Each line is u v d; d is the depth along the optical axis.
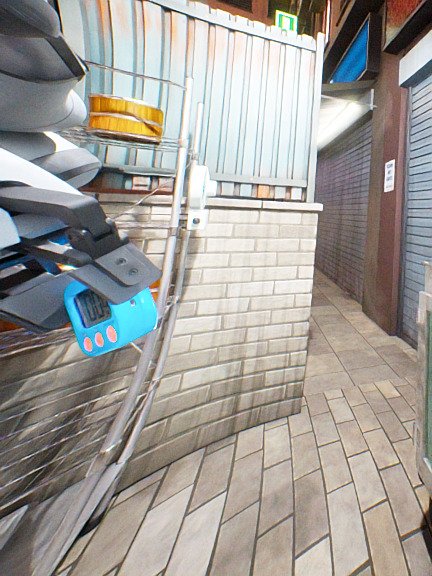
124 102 1.271
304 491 1.364
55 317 0.323
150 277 0.297
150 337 1.196
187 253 1.592
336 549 1.221
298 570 1.193
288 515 1.306
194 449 1.582
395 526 1.274
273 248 1.743
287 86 1.946
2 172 0.265
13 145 0.614
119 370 1.496
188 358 1.570
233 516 1.332
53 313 0.323
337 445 1.545
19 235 0.271
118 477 1.448
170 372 1.546
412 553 1.222
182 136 1.270
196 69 1.763
